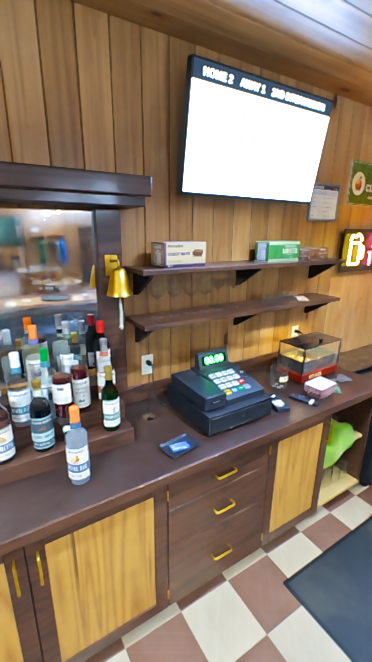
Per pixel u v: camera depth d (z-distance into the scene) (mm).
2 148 1290
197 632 1592
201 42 1556
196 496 1496
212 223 1880
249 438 1570
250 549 1843
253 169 1785
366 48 1593
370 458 2365
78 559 1247
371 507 2330
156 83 1530
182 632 1592
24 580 1140
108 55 1399
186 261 1636
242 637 1574
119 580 1386
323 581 1825
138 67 1472
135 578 1433
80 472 1247
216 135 1599
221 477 1500
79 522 1199
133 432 1519
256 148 1743
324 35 1492
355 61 1714
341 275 2637
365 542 2058
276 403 1840
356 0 1266
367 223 2643
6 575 1100
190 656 1502
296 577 1845
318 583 1814
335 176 2313
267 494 1794
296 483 1937
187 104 1477
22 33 1234
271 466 1747
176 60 1551
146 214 1663
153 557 1459
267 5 1298
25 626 1190
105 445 1458
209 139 1589
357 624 1626
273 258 1941
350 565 1915
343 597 1746
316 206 2268
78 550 1236
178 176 1624
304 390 2055
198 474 1466
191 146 1556
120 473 1335
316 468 2016
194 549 1584
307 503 2067
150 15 1365
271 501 1832
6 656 1188
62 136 1386
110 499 1205
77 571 1259
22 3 1212
